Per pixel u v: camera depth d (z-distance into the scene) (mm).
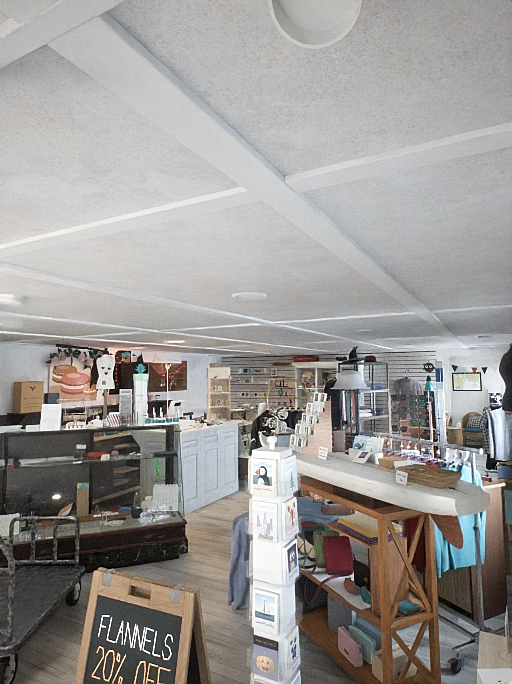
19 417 5791
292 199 1052
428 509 2081
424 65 622
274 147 843
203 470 6175
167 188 1022
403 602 2528
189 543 4793
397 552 2587
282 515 1756
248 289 2254
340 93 682
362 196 1082
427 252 1596
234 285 2148
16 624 2738
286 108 719
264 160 881
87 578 3993
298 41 365
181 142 789
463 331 4760
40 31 527
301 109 722
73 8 494
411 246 1517
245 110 723
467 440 11100
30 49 556
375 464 2731
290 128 778
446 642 2986
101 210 1153
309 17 361
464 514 2019
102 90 668
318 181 962
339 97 692
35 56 596
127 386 7145
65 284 1995
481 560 3024
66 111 720
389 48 589
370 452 2783
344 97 692
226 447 6732
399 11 529
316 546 3067
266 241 1440
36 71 625
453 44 583
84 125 761
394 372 8469
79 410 6607
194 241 1431
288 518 1765
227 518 5609
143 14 529
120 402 4768
